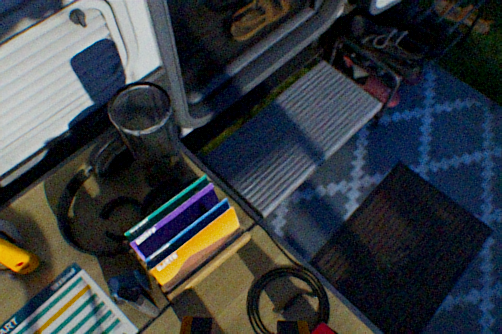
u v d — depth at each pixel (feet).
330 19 4.138
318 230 4.634
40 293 2.087
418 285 4.379
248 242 2.232
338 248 4.535
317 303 2.103
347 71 5.235
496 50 5.855
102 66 2.339
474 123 5.312
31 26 1.866
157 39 2.531
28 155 2.423
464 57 5.746
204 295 2.106
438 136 5.206
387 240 4.589
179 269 1.990
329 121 4.368
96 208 2.294
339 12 4.183
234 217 2.051
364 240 4.578
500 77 5.627
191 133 3.972
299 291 2.127
